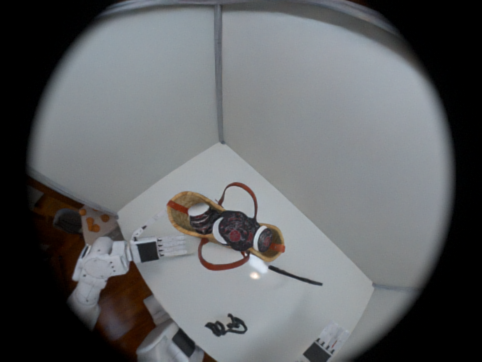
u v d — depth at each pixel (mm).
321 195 447
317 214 525
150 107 361
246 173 706
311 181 451
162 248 324
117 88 237
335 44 152
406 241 208
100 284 173
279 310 375
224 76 442
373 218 298
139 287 790
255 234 325
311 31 163
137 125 366
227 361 236
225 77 443
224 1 191
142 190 582
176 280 411
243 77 386
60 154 186
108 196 425
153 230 505
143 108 344
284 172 545
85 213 665
